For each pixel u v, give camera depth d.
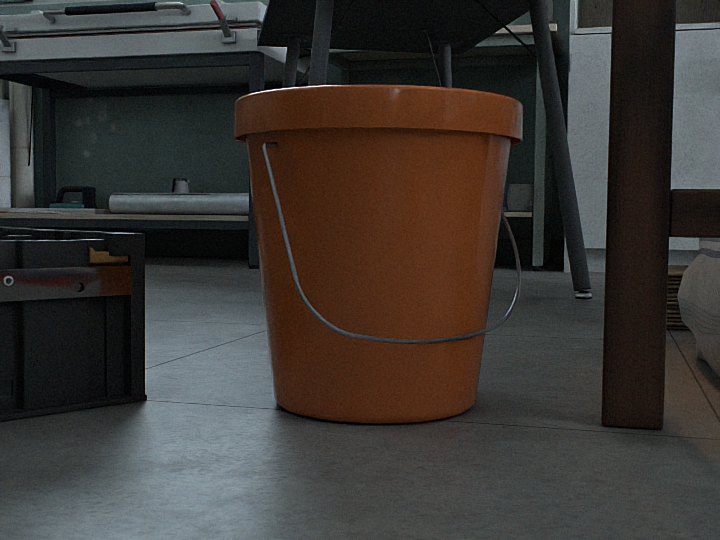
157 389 0.907
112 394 0.839
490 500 0.560
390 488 0.583
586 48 2.960
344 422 0.770
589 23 3.406
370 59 3.557
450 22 2.545
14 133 3.931
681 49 2.885
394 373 0.750
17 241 0.772
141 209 3.265
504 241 3.533
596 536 0.498
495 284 2.430
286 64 2.774
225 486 0.583
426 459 0.654
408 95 0.704
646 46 0.735
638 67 0.738
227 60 3.035
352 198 0.726
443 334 0.759
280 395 0.805
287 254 0.762
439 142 0.726
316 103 0.713
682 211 0.747
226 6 3.025
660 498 0.568
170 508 0.538
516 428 0.754
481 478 0.608
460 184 0.742
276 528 0.506
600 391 0.922
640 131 0.740
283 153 0.747
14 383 0.779
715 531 0.508
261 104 0.746
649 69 0.736
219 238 3.842
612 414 0.758
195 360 1.093
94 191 3.817
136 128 3.920
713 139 2.875
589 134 2.972
